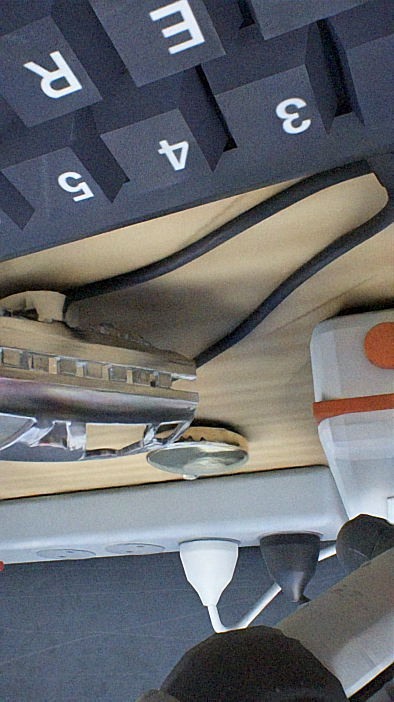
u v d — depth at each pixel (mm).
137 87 96
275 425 296
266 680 81
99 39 90
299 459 344
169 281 185
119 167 111
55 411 164
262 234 165
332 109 98
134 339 192
